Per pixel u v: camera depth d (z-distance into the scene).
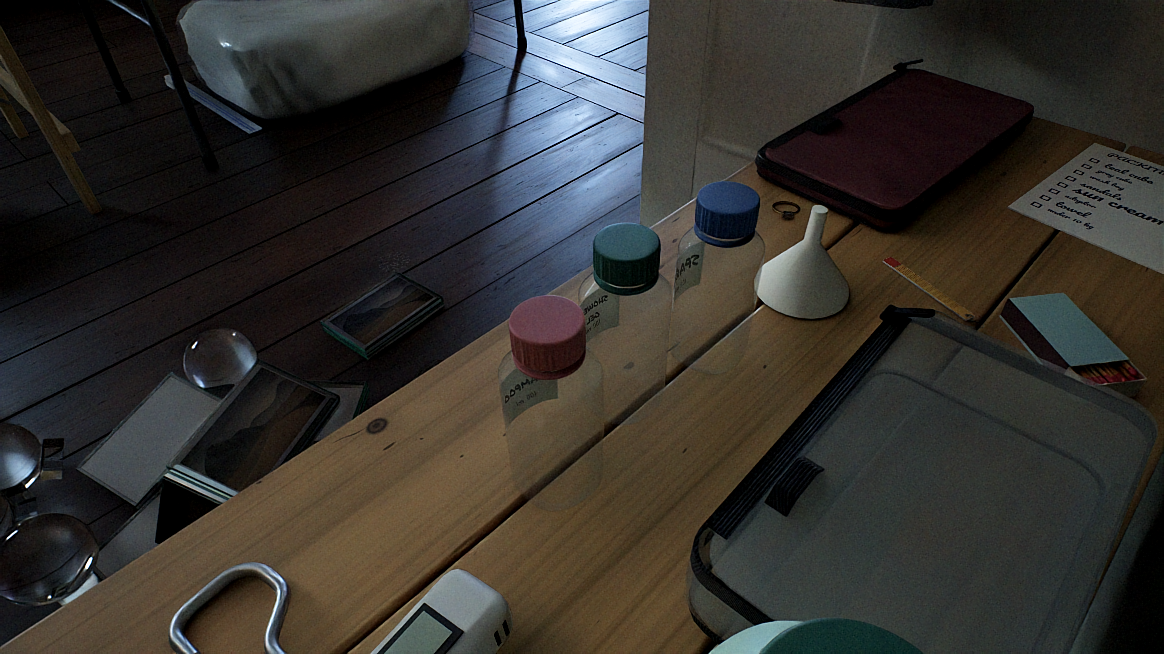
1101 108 0.774
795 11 0.949
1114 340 0.425
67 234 1.408
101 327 1.202
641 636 0.299
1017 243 0.498
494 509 0.345
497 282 1.275
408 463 0.366
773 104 1.043
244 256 1.344
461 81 1.911
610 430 0.386
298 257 1.339
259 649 0.297
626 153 1.613
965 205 0.534
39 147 1.674
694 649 0.295
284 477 0.361
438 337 1.172
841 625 0.112
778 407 0.391
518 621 0.304
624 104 1.794
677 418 0.386
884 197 0.502
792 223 0.520
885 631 0.111
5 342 1.179
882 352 0.348
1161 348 0.420
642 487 0.353
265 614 0.308
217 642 0.300
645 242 0.326
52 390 1.096
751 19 0.998
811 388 0.400
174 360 1.141
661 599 0.311
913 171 0.527
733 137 1.121
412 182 1.532
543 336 0.281
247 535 0.337
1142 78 0.737
